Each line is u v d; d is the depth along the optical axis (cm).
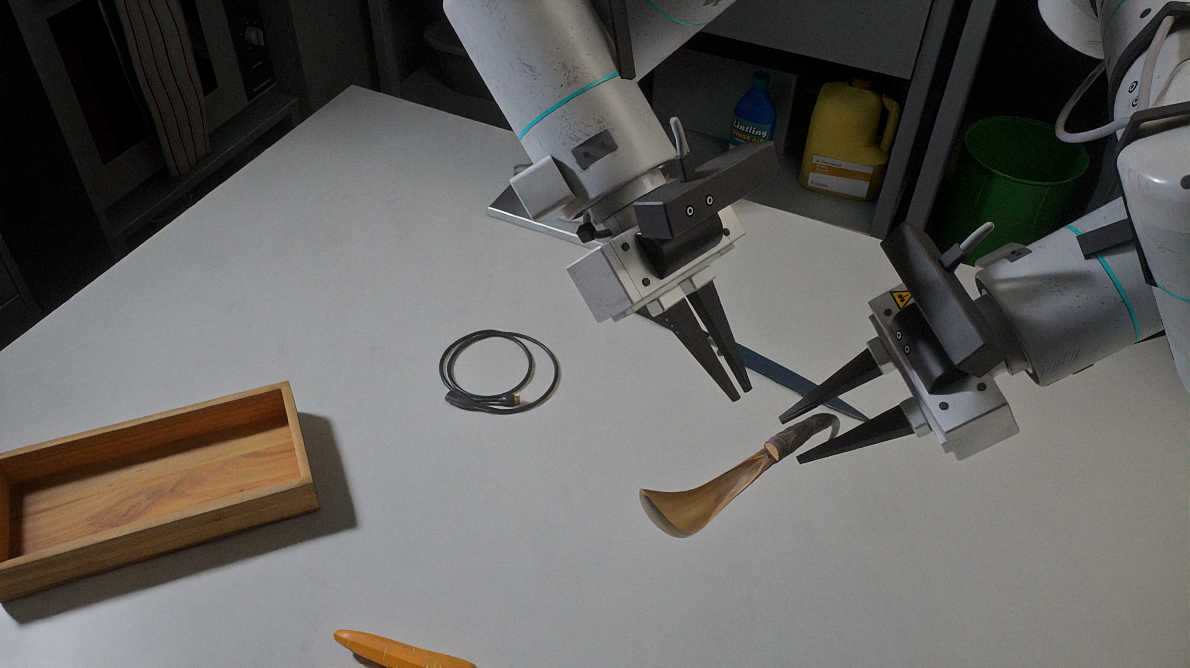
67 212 193.4
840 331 124.3
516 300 127.0
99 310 123.8
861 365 77.5
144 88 190.4
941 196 266.9
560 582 97.4
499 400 113.4
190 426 106.8
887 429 73.7
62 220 196.1
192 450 106.8
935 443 111.4
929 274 68.2
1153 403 116.6
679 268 72.0
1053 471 108.9
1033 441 112.0
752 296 128.7
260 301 125.7
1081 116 244.9
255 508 98.5
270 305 125.2
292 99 237.3
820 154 225.3
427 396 114.7
